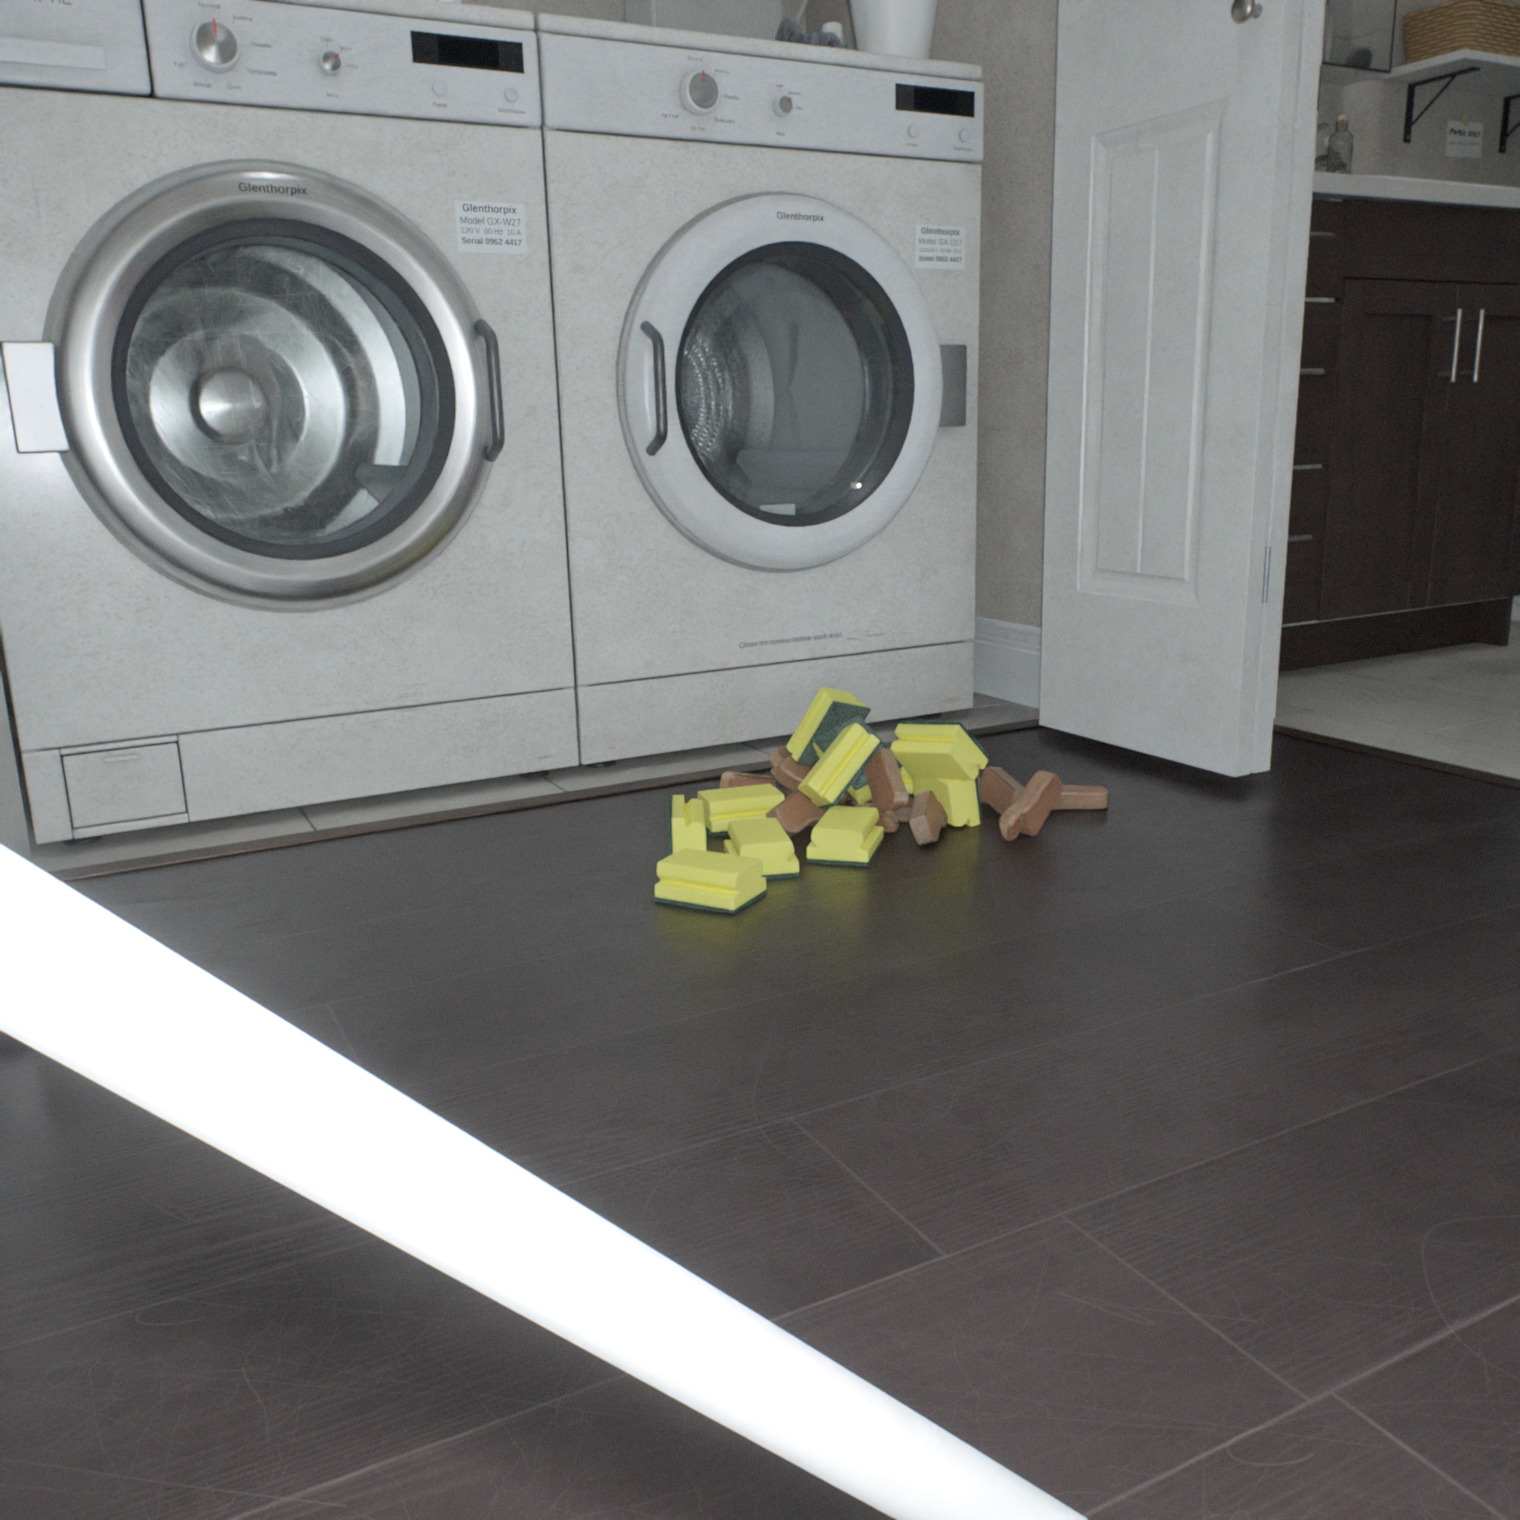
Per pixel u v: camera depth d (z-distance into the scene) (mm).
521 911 1384
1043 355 2168
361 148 1602
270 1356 724
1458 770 1809
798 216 1833
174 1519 617
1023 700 2313
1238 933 1275
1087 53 1789
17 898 177
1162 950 1240
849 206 1917
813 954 1252
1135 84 1725
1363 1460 633
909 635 2120
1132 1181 868
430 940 1311
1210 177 1654
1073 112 1826
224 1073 191
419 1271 794
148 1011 185
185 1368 716
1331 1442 644
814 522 1956
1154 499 1804
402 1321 750
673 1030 1102
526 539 1796
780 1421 254
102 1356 728
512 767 1856
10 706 2184
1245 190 1600
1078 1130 931
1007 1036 1076
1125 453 1838
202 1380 707
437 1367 712
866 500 1985
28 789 1579
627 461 1840
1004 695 2358
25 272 1470
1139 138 1741
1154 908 1345
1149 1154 899
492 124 1672
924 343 1967
